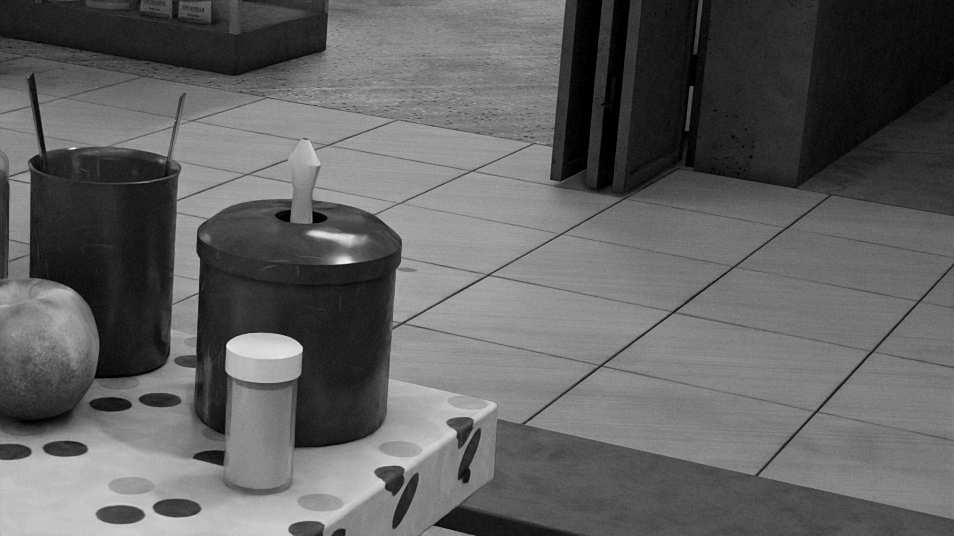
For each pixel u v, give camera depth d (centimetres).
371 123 557.3
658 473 208.2
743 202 504.3
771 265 451.6
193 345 142.2
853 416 361.7
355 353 125.3
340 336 124.3
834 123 547.5
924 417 364.0
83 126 528.3
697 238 468.6
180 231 441.8
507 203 485.9
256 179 489.6
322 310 123.3
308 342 123.6
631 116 493.4
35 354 122.0
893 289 440.7
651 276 436.1
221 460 122.6
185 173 489.9
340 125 552.1
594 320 403.6
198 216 454.8
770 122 521.4
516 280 425.5
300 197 126.8
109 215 131.3
